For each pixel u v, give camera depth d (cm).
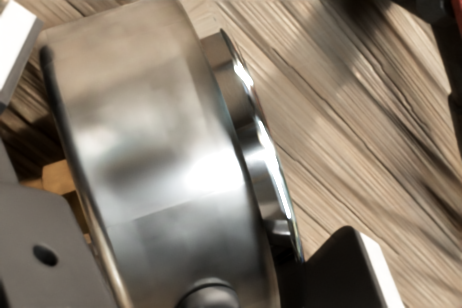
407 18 19.6
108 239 11.7
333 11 18.7
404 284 24.3
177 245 12.0
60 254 7.1
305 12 18.4
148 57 12.4
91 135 11.8
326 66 19.3
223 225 12.1
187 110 12.0
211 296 12.3
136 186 11.7
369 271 13.8
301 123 19.8
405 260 23.8
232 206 12.0
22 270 6.5
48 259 7.0
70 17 16.2
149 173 11.8
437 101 21.3
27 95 16.7
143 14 13.2
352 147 20.9
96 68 12.3
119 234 11.7
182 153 11.9
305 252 22.0
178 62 12.3
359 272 14.1
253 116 11.8
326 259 15.2
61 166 14.3
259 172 11.8
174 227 11.9
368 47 19.6
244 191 12.0
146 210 11.8
